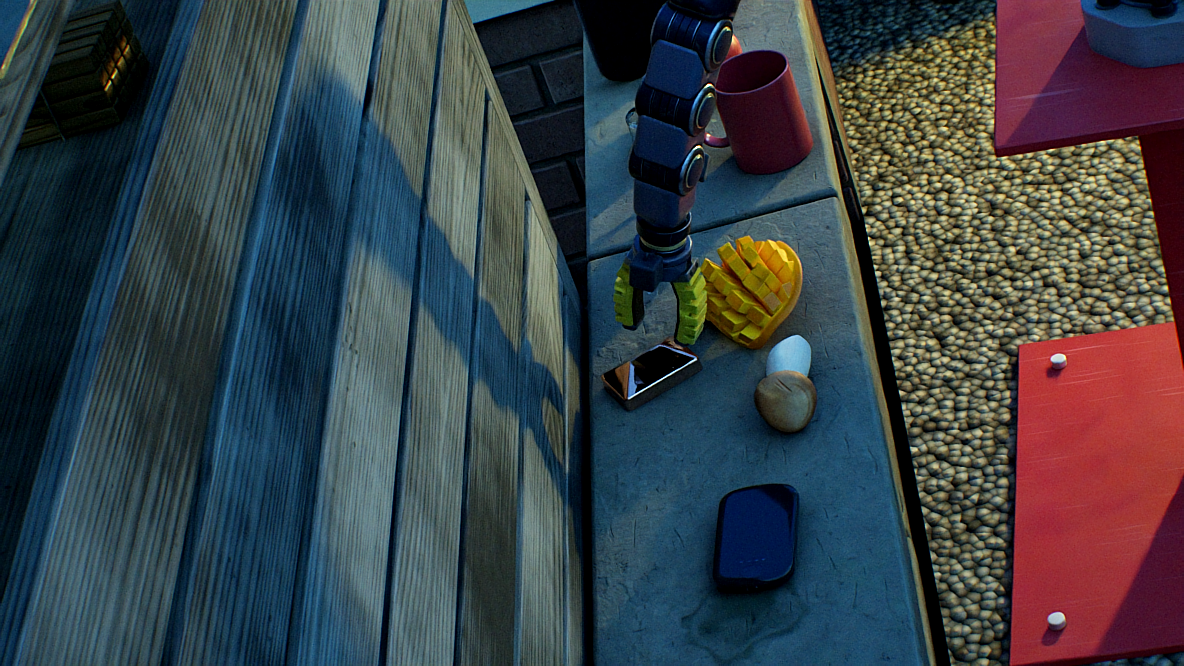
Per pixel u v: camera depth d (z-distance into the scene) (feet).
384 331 4.644
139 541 3.058
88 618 2.817
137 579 3.014
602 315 6.874
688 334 6.347
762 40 7.948
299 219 4.244
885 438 6.083
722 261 6.717
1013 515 7.801
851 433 6.056
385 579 4.183
